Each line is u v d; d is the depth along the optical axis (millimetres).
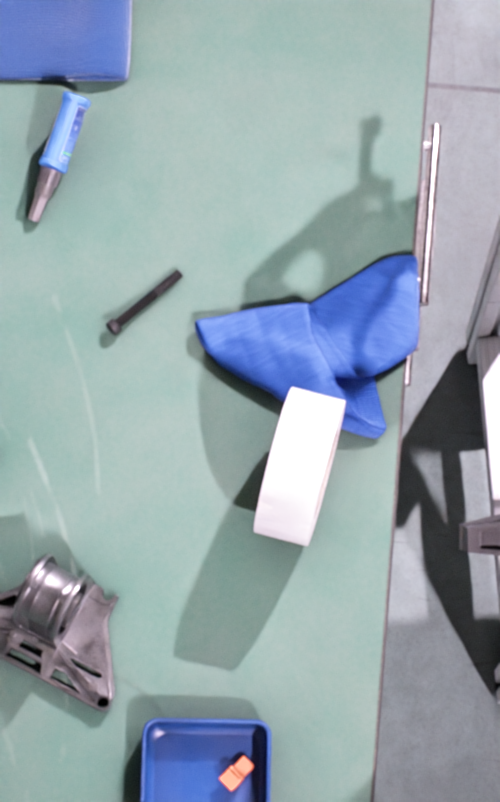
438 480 2743
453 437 2756
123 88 1963
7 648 1831
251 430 1885
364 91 1961
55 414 1890
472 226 2825
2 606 1841
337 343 1899
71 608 1794
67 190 1940
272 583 1853
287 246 1926
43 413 1891
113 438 1885
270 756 1788
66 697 1831
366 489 1872
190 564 1857
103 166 1945
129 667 1836
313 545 1860
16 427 1888
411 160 1944
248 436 1884
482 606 2704
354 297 1910
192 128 1954
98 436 1885
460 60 2881
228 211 1934
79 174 1944
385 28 1975
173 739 1817
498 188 2837
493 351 2640
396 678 2683
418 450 2753
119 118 1956
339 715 1825
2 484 1876
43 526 1866
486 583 2711
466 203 2832
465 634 2696
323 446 1761
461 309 2797
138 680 1834
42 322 1911
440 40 2888
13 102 1961
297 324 1896
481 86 2872
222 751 1815
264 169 1943
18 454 1882
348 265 1921
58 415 1890
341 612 1846
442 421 2762
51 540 1863
